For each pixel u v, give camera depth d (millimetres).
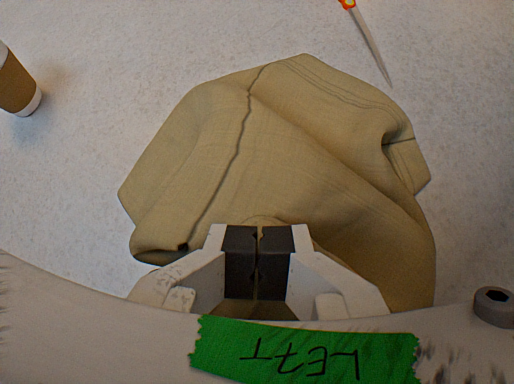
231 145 113
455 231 87
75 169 218
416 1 211
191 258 55
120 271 147
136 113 242
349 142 150
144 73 273
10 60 251
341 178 93
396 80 173
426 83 159
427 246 71
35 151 245
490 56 141
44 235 179
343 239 87
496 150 101
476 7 174
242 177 100
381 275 76
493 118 114
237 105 135
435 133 133
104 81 284
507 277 55
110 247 161
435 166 119
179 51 279
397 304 62
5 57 246
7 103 254
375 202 88
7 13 506
